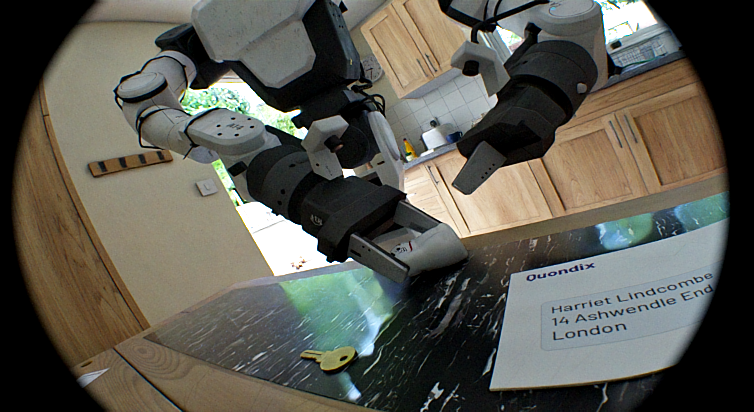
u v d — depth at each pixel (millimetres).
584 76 287
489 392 117
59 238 606
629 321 116
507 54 2238
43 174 613
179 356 323
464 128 2472
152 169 1382
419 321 202
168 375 274
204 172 1566
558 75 280
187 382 242
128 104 443
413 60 2198
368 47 2683
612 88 1405
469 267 258
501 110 301
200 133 344
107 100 1313
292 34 523
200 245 1432
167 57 551
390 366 164
